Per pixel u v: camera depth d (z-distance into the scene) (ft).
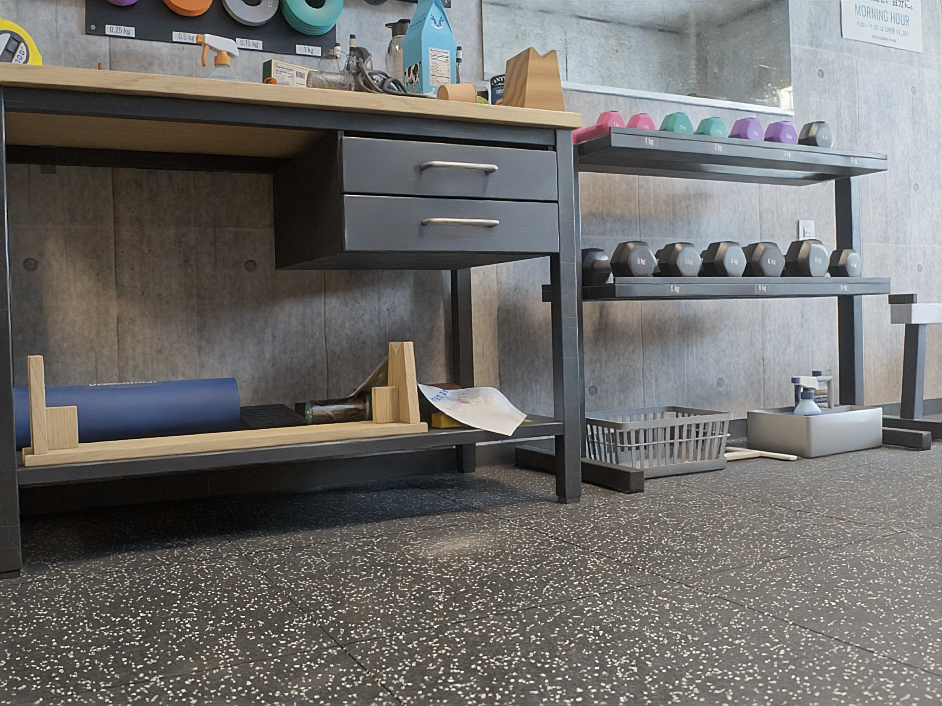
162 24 6.464
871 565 4.336
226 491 6.727
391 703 2.927
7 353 4.505
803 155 7.511
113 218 6.349
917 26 10.293
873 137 9.960
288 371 6.944
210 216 6.661
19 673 3.234
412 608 3.921
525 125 5.888
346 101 5.251
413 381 5.711
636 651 3.326
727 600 3.896
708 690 2.947
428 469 7.486
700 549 4.768
